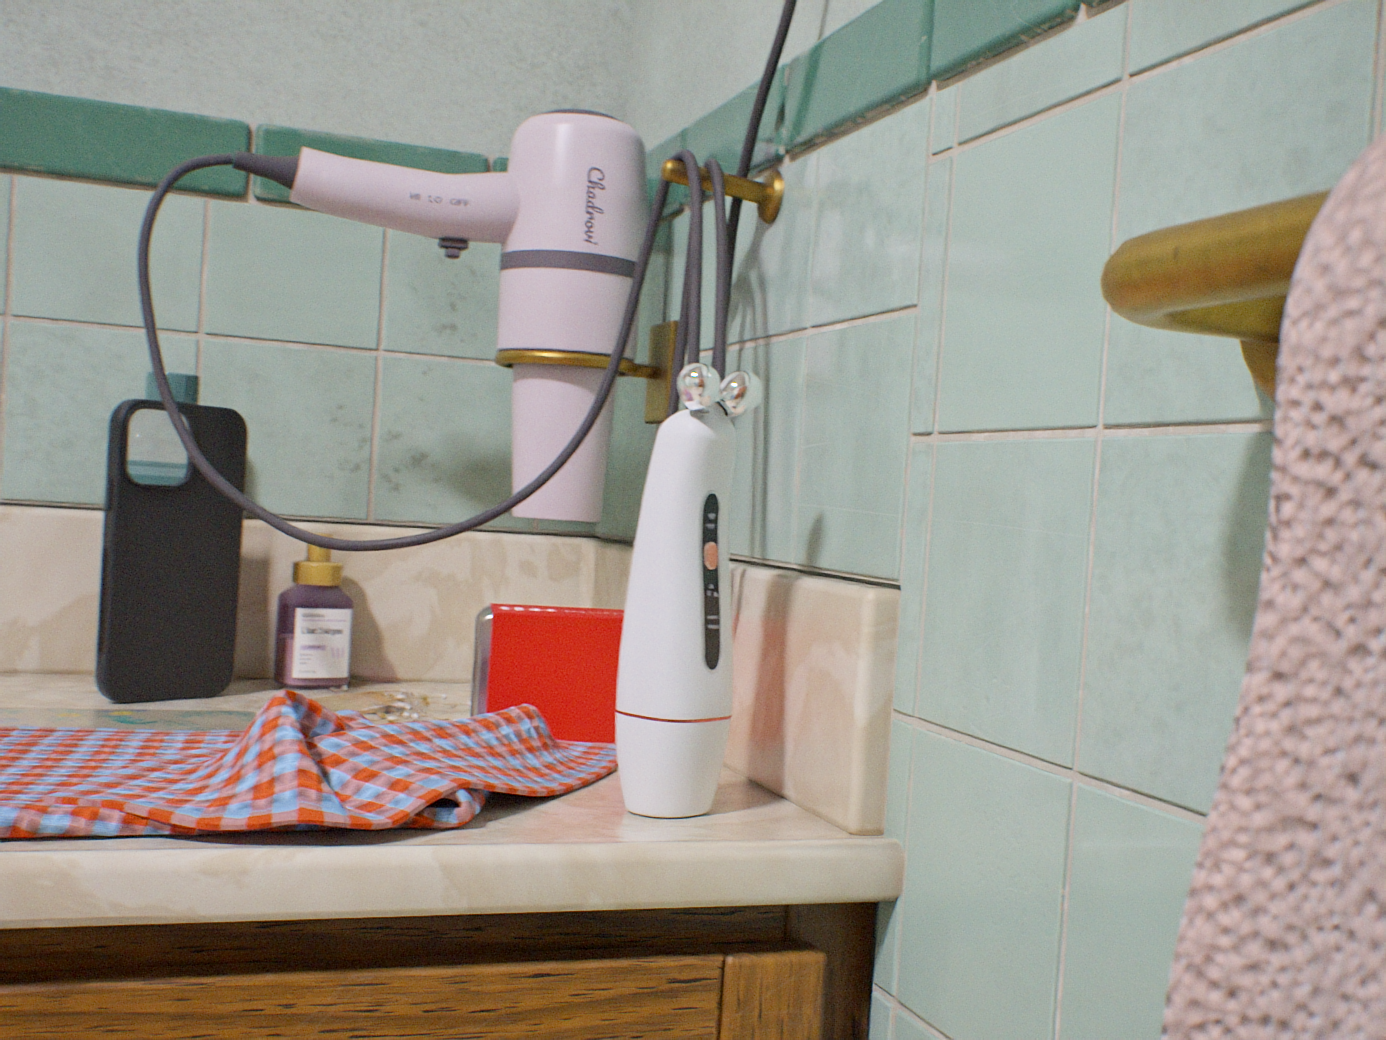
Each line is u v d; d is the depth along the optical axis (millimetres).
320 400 983
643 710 620
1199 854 283
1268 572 274
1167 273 333
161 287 947
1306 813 263
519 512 877
